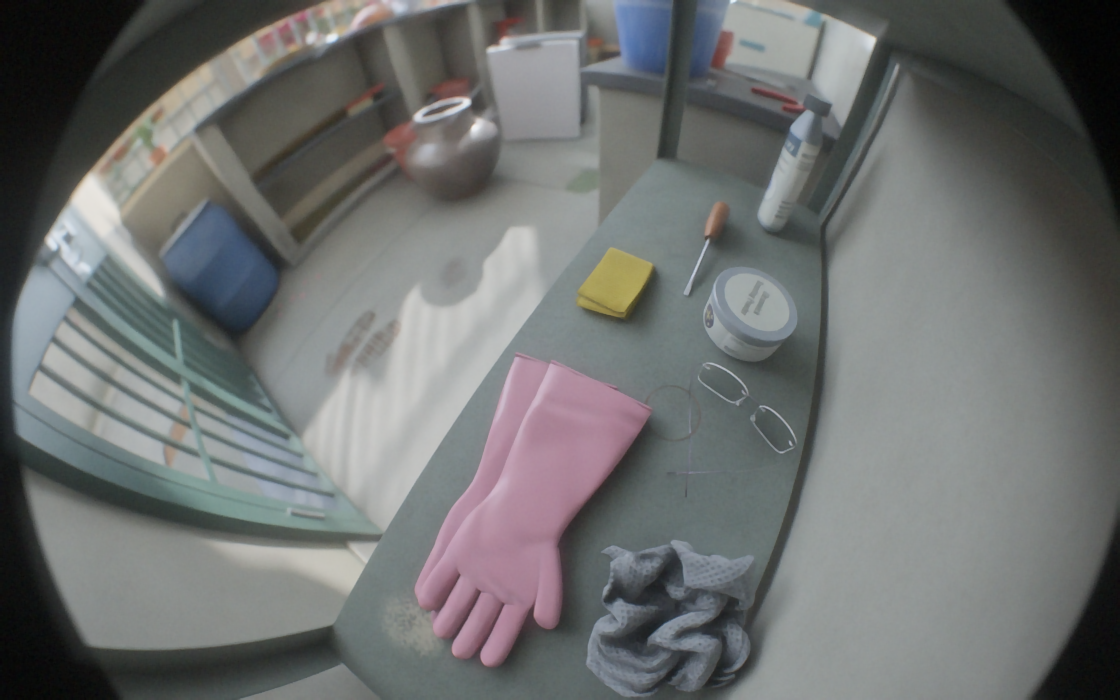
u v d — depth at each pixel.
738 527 0.250
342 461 0.745
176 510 0.166
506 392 0.320
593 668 0.188
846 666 0.089
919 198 0.172
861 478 0.183
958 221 0.117
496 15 1.516
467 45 1.358
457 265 1.062
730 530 0.249
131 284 0.304
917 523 0.105
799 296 0.370
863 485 0.176
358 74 1.089
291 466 0.592
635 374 0.328
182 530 0.166
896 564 0.105
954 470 0.092
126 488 0.097
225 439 0.401
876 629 0.089
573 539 0.256
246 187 0.771
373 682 0.179
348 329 0.963
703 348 0.338
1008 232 0.064
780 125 0.428
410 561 0.246
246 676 0.082
